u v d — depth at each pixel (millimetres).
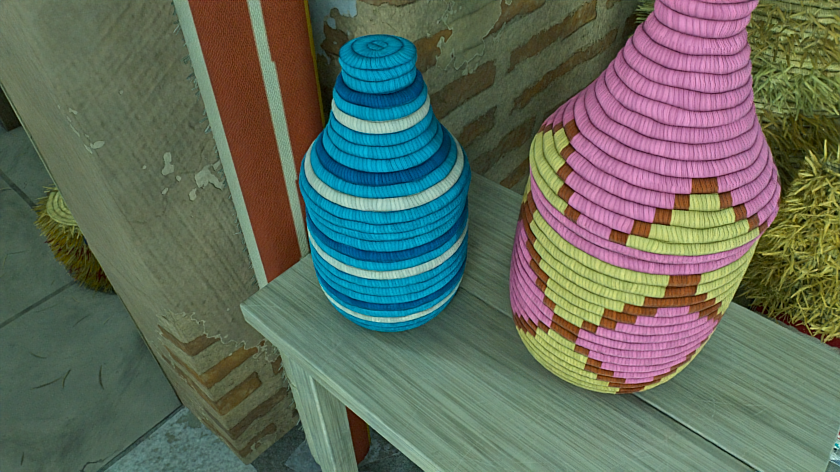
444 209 400
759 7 637
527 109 837
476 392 447
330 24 594
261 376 906
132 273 678
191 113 592
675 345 379
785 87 679
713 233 313
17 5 430
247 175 540
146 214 605
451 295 478
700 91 297
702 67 291
